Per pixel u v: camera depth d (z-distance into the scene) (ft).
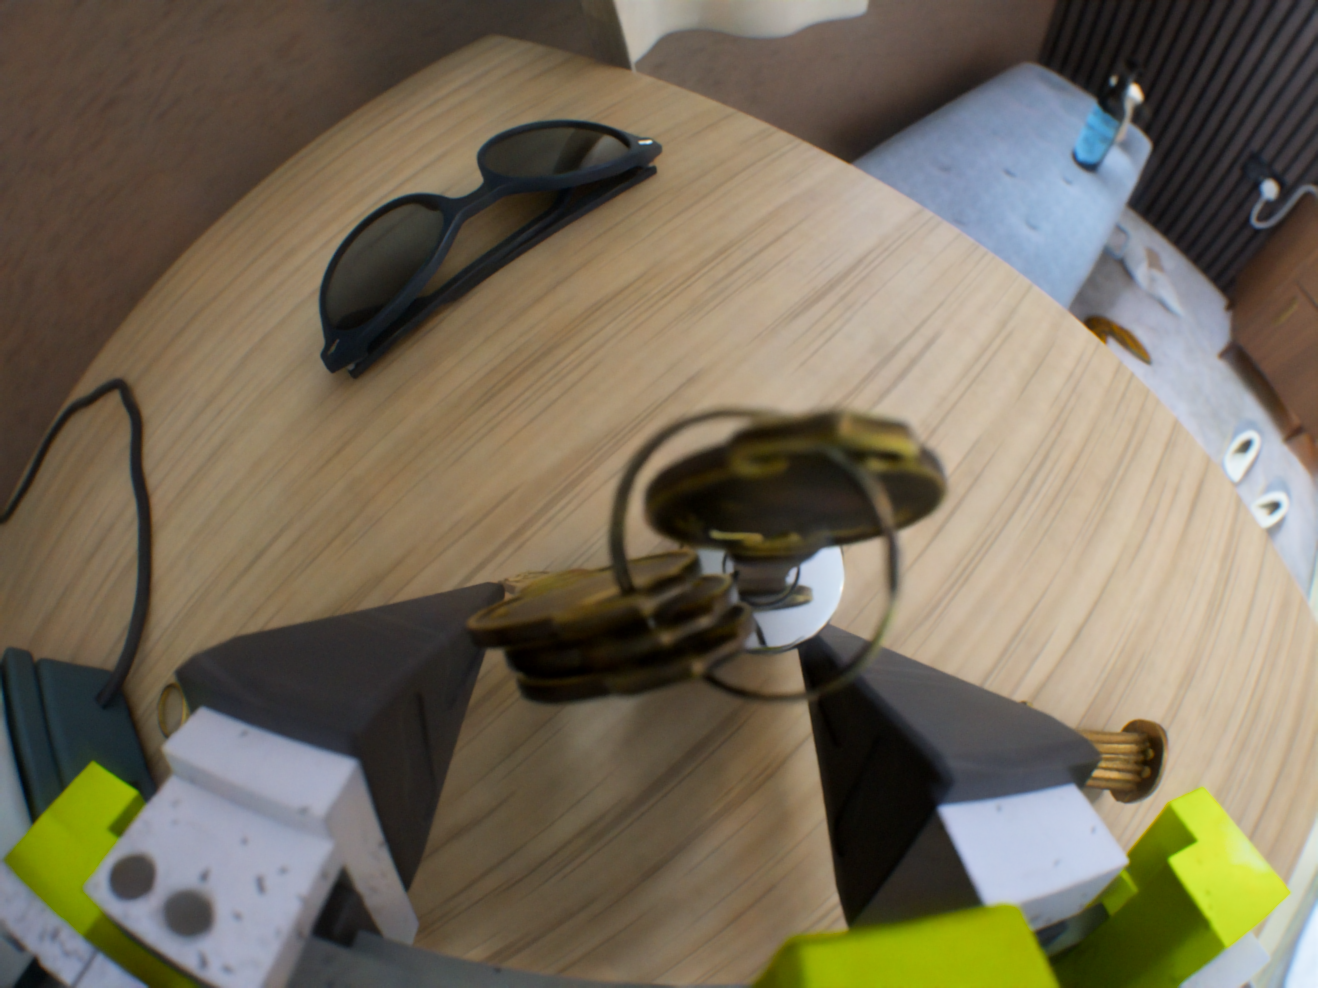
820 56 1.685
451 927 0.323
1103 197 1.791
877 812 0.183
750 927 0.306
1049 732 0.166
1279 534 2.270
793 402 0.453
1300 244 1.595
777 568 0.253
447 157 0.669
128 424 0.583
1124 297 3.199
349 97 0.825
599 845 0.342
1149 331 3.061
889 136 2.584
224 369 0.576
